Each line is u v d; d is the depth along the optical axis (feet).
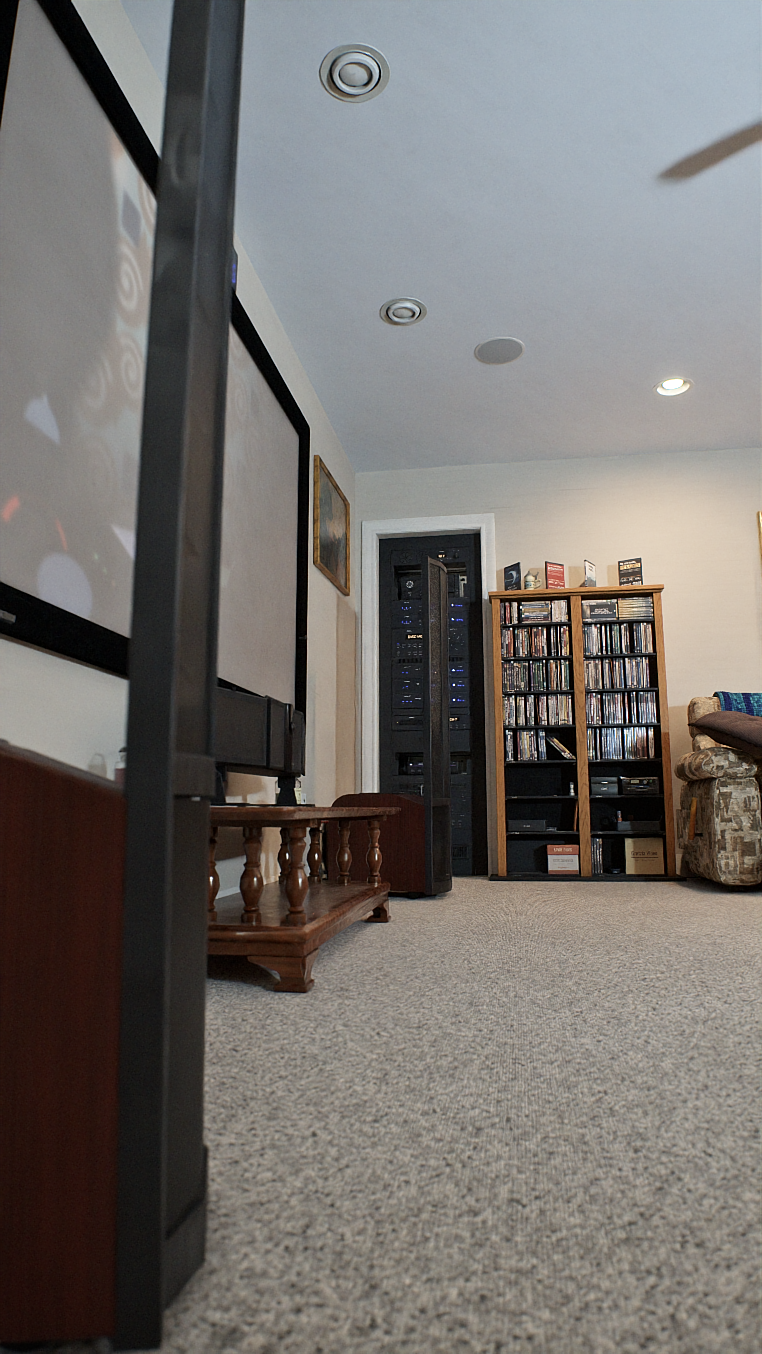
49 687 5.470
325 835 13.191
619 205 9.065
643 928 8.396
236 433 9.298
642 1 6.578
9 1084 1.713
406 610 16.304
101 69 5.986
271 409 10.707
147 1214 1.721
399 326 11.509
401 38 6.982
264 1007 5.150
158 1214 1.725
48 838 1.807
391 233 9.574
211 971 6.293
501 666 14.925
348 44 7.030
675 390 13.364
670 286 10.531
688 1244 2.246
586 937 7.874
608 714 14.465
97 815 1.834
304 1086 3.660
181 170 2.119
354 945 7.524
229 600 8.934
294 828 5.935
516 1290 2.044
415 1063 3.998
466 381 13.036
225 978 6.035
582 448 15.492
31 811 1.809
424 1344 1.826
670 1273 2.100
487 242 9.729
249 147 8.234
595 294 10.735
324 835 13.124
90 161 6.025
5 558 4.951
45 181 5.411
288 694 11.153
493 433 14.881
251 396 9.876
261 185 8.777
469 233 9.571
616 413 14.079
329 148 8.262
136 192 6.811
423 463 16.200
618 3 6.605
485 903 10.798
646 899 11.027
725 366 12.485
